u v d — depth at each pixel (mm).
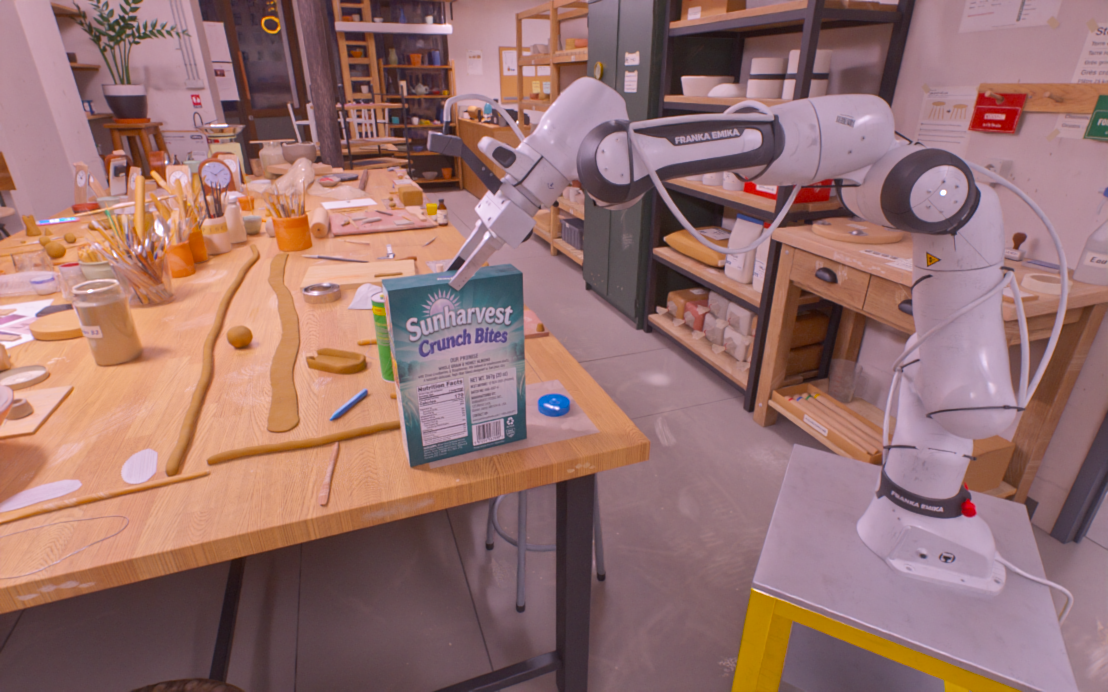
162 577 1724
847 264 1887
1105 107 1573
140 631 1555
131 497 848
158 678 1432
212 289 1698
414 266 1910
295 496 850
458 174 8143
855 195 809
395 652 1498
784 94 2194
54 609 1619
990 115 1848
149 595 1664
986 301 798
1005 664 816
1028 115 1772
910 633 862
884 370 2400
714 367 2790
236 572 1524
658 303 3422
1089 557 1798
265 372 1213
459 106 7665
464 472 902
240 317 1496
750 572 1743
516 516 1967
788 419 2533
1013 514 1099
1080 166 1667
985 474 1829
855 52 2310
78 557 741
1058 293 1509
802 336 2560
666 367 2994
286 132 6765
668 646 1514
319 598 1654
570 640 1254
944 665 841
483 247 794
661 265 3324
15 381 1173
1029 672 805
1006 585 944
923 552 952
